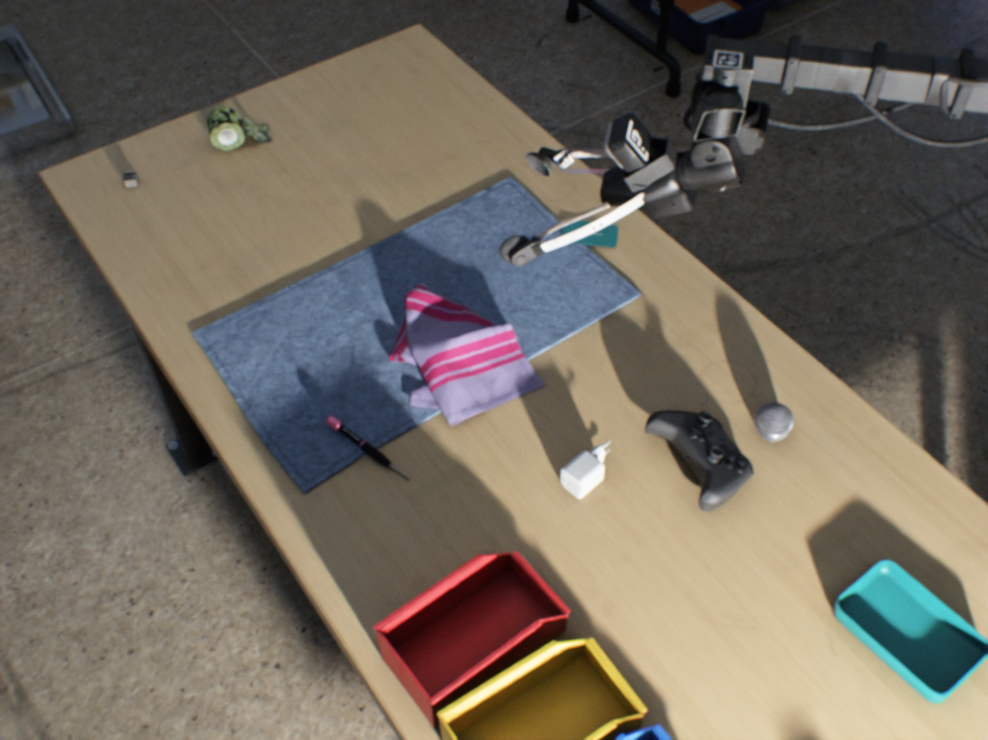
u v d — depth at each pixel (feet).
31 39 11.183
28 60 10.834
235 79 10.673
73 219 5.661
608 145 3.912
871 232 9.100
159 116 10.304
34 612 6.934
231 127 5.908
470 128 6.107
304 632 6.812
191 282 5.346
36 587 7.050
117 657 6.724
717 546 4.329
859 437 4.667
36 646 6.781
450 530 4.397
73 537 7.292
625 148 3.878
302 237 5.545
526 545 4.346
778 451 4.626
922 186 9.466
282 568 7.111
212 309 5.224
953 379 8.057
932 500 4.455
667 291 5.253
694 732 3.842
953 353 8.221
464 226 5.559
